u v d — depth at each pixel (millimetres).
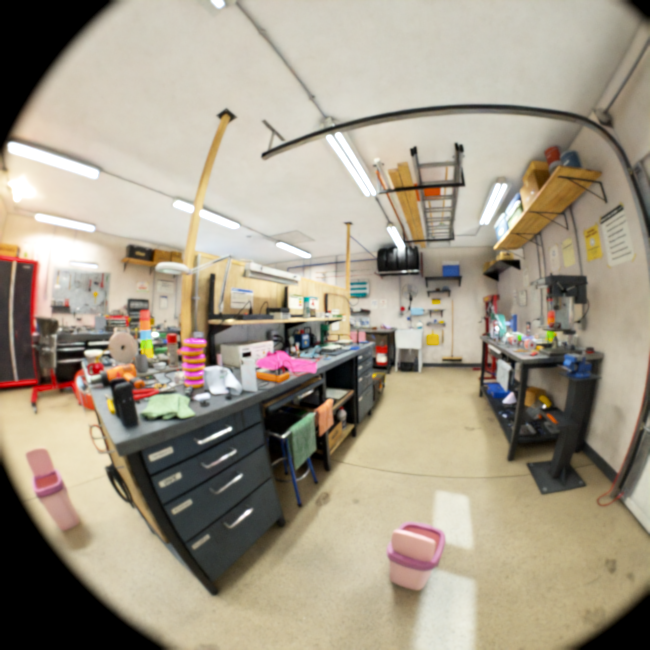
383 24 573
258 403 821
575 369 1016
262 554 591
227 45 539
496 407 2047
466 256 4660
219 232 3437
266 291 1739
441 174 2091
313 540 751
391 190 1921
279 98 1062
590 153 968
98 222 1813
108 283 2382
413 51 744
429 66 842
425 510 986
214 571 334
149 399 522
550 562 384
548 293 1382
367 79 977
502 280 4058
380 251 4606
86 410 1090
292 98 1085
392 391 3314
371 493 1174
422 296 4934
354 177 2122
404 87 1036
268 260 5840
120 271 2633
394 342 5000
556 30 324
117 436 280
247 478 674
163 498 326
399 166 1565
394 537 528
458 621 253
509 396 2116
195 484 450
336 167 2012
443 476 1303
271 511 745
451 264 4430
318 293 2587
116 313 2488
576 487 786
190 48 452
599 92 557
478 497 1020
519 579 368
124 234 2536
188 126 1057
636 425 578
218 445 588
